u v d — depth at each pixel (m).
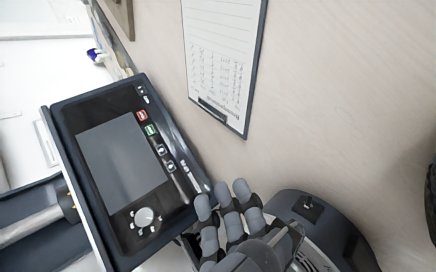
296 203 0.179
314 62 0.149
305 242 0.147
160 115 0.409
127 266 0.297
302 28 0.147
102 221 0.314
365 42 0.120
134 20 0.415
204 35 0.236
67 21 1.385
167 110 0.430
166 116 0.416
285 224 0.085
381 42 0.114
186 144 0.402
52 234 0.416
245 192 0.115
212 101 0.278
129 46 0.514
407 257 0.149
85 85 0.853
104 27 0.596
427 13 0.097
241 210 0.113
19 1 1.321
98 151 0.350
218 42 0.221
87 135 0.357
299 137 0.187
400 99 0.117
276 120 0.202
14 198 0.419
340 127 0.152
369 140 0.139
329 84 0.147
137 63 0.514
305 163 0.193
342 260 0.142
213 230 0.115
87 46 0.963
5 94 0.702
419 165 0.122
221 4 0.196
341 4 0.123
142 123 0.391
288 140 0.200
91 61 0.929
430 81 0.105
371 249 0.163
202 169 0.388
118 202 0.324
